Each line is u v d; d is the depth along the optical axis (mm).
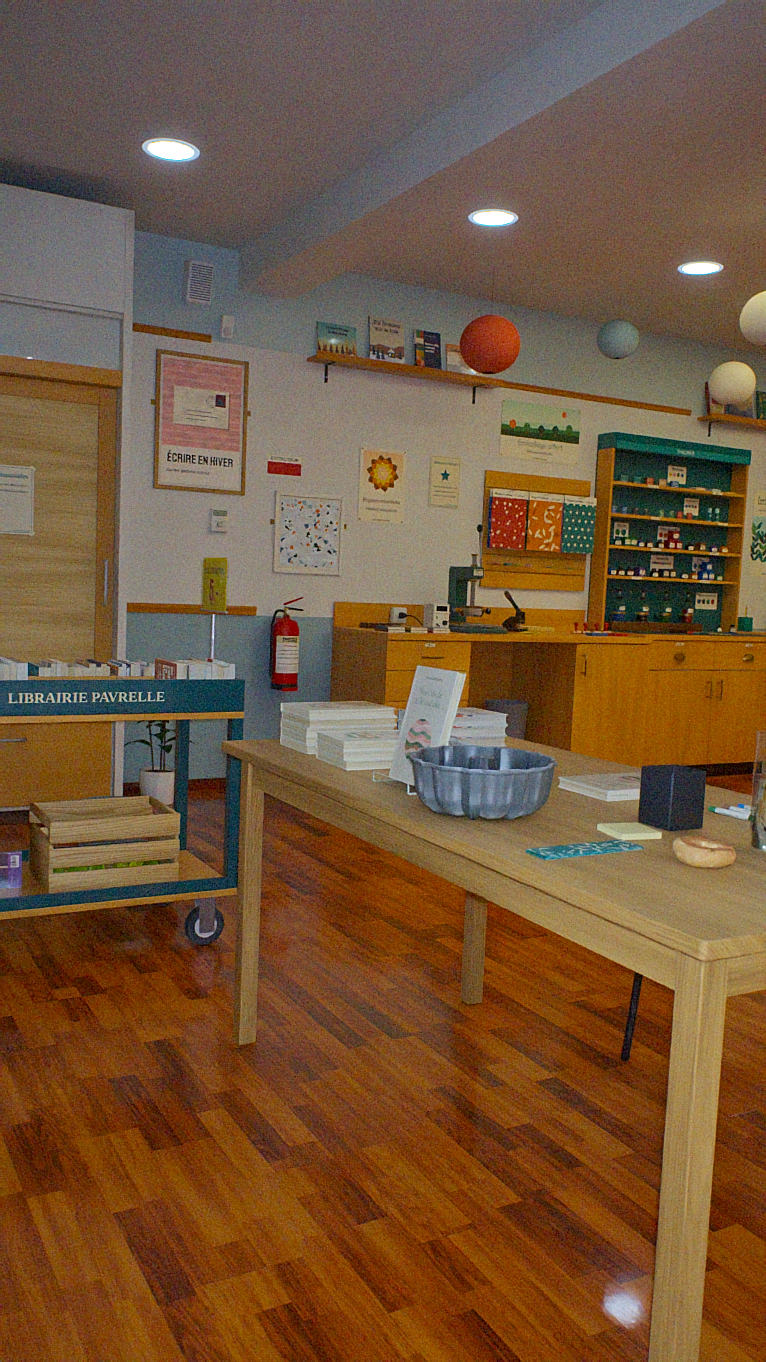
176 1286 1759
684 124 3928
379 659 5678
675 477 7245
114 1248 1851
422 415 6295
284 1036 2742
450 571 6286
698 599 7460
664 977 1390
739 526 7393
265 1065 2573
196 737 5840
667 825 1842
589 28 3206
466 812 1843
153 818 3352
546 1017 2937
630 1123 2368
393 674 5642
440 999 3033
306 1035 2754
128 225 4804
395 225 4560
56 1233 1886
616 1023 2917
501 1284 1800
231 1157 2158
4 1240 1860
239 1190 2043
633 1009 2674
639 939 1430
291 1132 2266
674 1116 1359
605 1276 1833
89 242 4732
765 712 7139
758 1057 2739
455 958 3374
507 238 5286
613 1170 2171
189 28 3393
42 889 3276
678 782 1838
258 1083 2480
